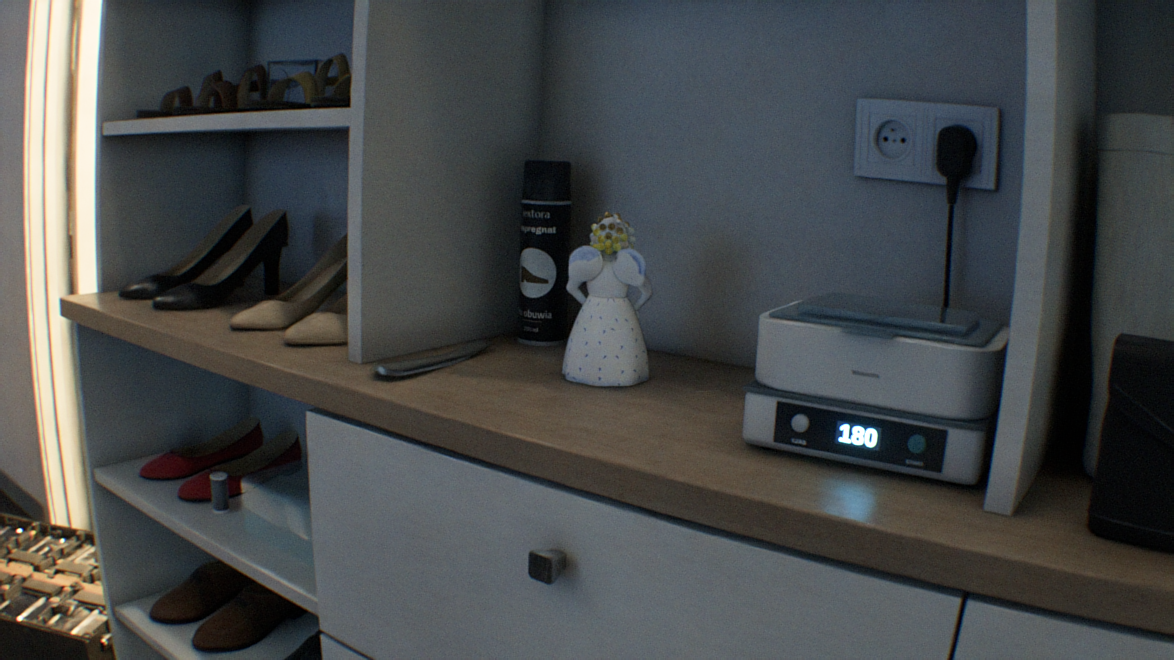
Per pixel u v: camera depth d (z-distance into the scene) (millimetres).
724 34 1020
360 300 995
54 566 2011
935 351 672
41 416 2390
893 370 692
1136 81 762
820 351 722
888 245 944
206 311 1266
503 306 1184
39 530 2195
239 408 1644
